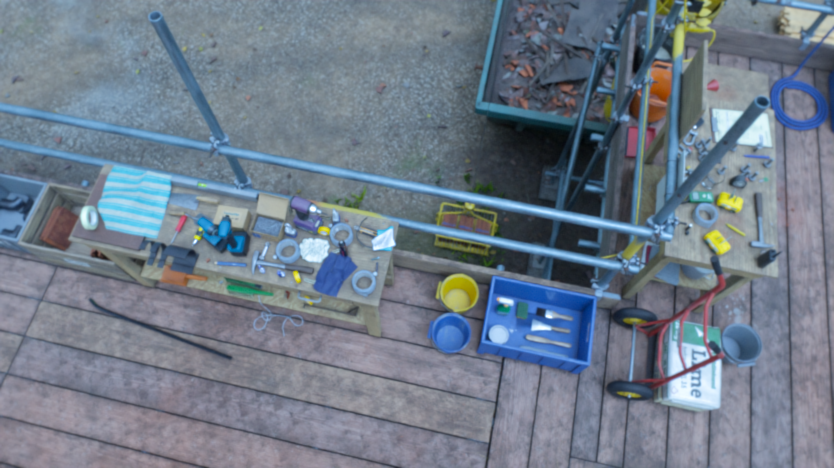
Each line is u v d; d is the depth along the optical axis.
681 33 3.109
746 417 3.424
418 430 3.401
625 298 3.701
